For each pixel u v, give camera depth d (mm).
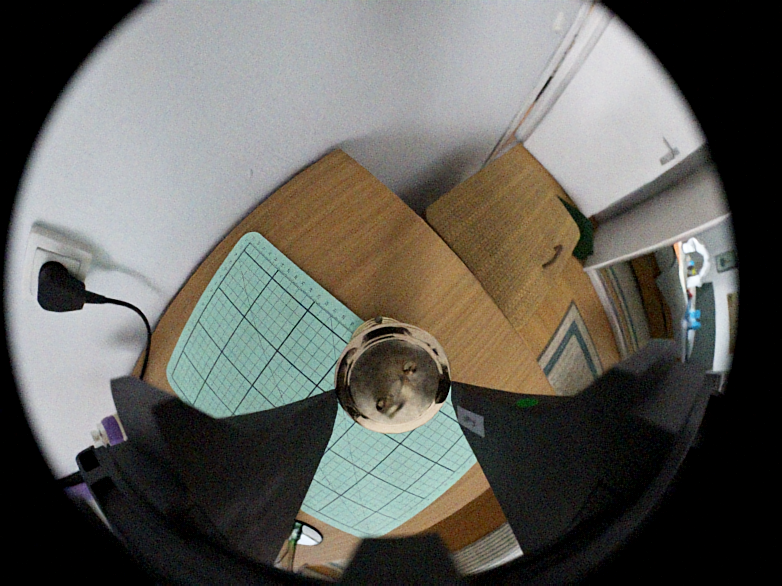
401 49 131
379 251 198
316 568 636
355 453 165
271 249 196
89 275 70
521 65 223
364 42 108
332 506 152
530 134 1051
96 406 105
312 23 67
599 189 794
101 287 90
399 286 192
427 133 340
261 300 188
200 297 192
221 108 96
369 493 156
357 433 169
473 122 403
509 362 180
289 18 54
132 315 150
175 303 191
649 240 418
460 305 189
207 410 169
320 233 201
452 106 293
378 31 98
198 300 191
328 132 204
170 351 182
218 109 95
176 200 128
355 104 187
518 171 440
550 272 396
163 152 84
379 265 195
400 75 173
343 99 170
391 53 133
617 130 373
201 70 55
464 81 232
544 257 402
